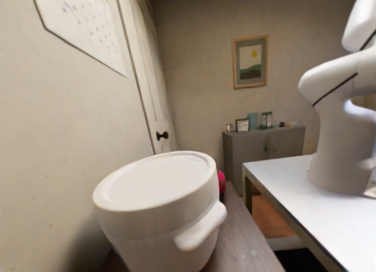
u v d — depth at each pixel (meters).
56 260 0.185
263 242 0.244
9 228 0.145
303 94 0.386
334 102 0.326
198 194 0.149
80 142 0.250
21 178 0.160
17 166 0.158
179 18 1.256
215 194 0.183
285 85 1.488
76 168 0.235
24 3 0.189
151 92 0.752
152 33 1.022
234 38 1.328
